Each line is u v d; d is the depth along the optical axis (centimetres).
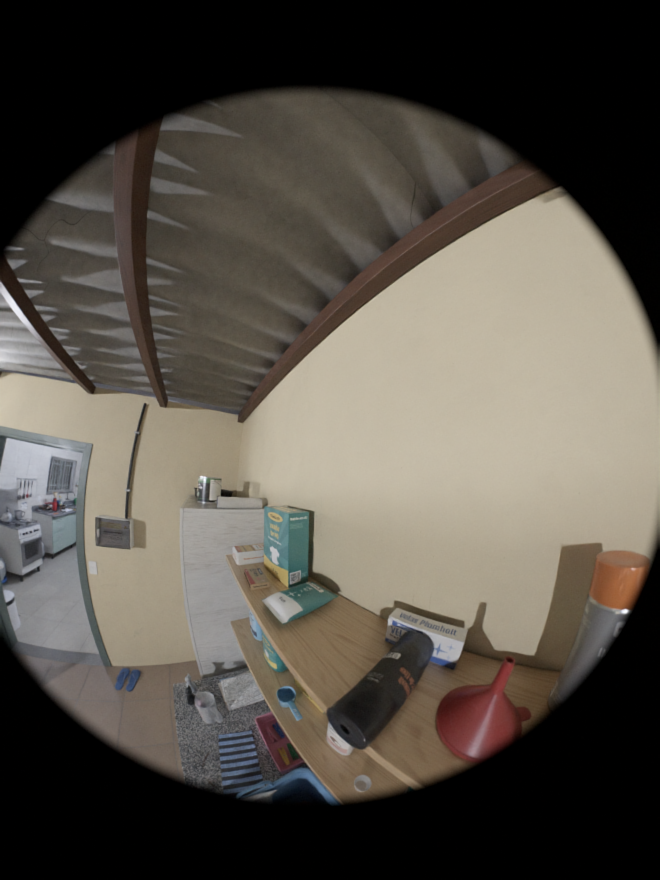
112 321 47.7
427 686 9.2
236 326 72.8
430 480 29.1
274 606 31.9
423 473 30.5
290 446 78.0
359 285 43.7
